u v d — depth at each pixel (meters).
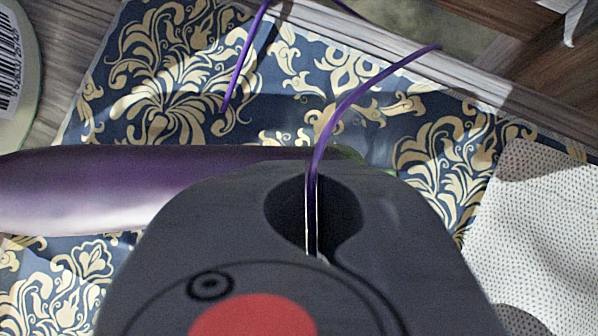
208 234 0.087
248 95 0.247
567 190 0.225
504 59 0.396
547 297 0.212
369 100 0.242
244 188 0.111
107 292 0.071
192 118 0.249
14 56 0.234
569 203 0.225
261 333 0.061
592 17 0.239
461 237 0.232
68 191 0.205
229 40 0.251
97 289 0.244
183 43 0.253
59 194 0.205
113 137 0.252
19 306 0.248
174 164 0.207
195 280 0.073
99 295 0.244
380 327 0.062
